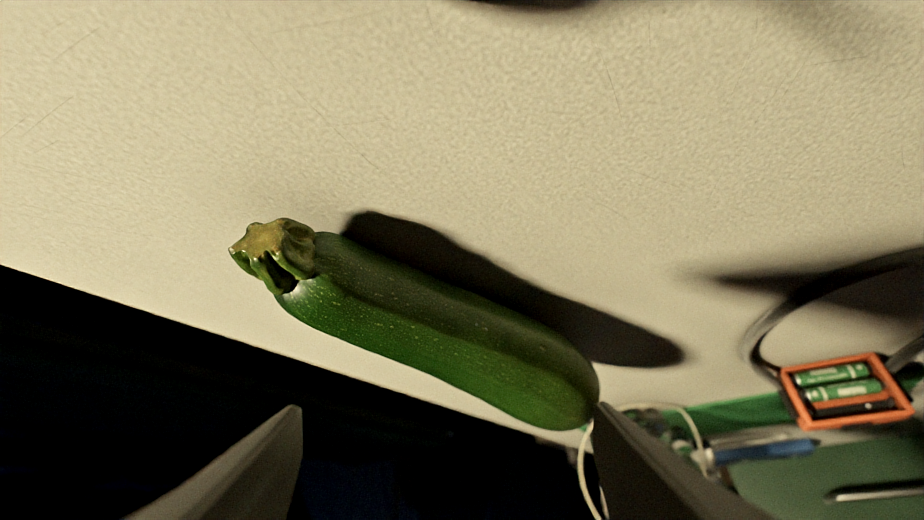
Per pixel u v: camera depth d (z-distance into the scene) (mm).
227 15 89
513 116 114
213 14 89
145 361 1034
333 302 130
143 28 90
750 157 131
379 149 121
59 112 106
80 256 156
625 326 234
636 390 340
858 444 691
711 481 59
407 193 137
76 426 1303
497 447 2420
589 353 266
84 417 1221
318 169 126
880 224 165
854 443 694
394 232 153
